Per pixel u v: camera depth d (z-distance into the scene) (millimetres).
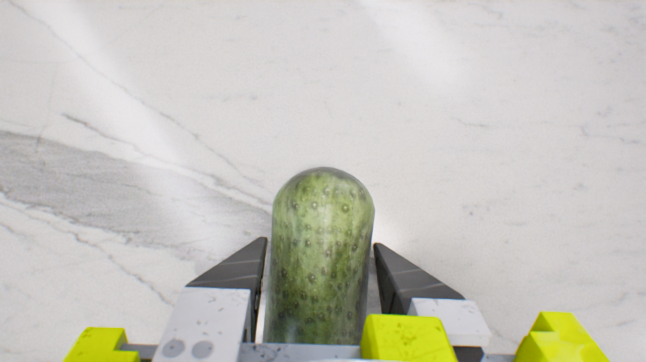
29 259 210
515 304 216
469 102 231
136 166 219
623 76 237
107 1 231
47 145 219
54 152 218
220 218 217
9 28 227
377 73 231
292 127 225
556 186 226
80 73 225
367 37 234
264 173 221
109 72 226
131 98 224
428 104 230
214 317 109
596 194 227
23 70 224
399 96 230
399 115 229
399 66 233
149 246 213
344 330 167
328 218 166
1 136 218
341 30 234
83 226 213
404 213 221
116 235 213
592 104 234
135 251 213
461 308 122
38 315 206
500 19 239
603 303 218
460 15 238
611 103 234
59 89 223
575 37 239
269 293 179
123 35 229
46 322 206
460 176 225
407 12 237
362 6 237
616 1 244
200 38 230
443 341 98
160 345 100
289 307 167
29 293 208
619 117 233
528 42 238
